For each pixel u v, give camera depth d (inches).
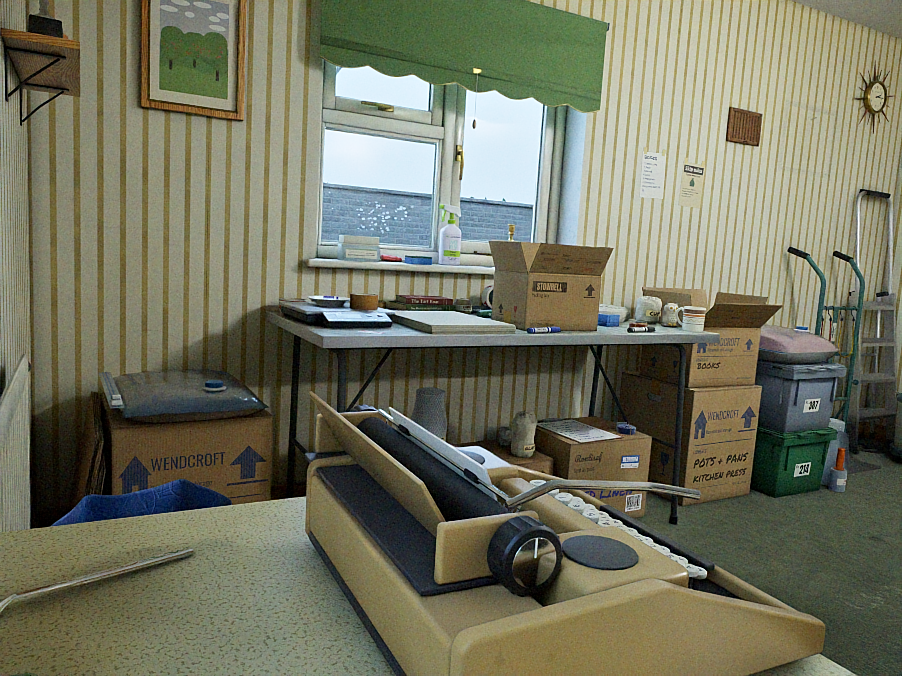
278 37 93.08
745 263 142.67
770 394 121.35
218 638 17.84
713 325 113.30
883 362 166.82
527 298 89.86
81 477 75.01
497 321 89.53
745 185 139.50
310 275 99.67
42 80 69.50
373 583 17.54
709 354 114.19
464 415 115.37
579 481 16.68
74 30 82.05
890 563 96.40
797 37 140.71
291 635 18.18
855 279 155.01
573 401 126.07
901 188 162.96
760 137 139.64
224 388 78.27
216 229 92.72
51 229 83.74
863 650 73.63
